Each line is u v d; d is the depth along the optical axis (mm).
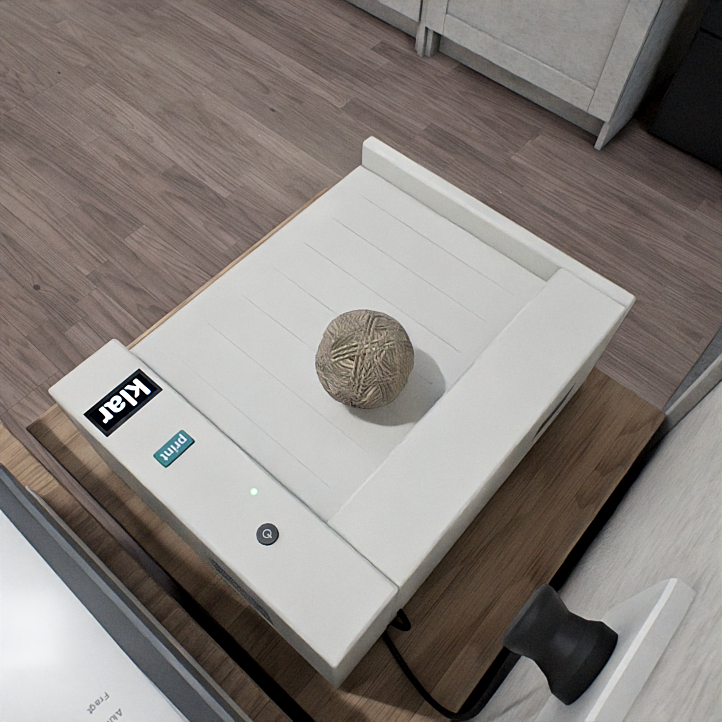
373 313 528
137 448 510
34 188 1690
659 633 252
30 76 1904
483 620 606
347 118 1848
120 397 531
